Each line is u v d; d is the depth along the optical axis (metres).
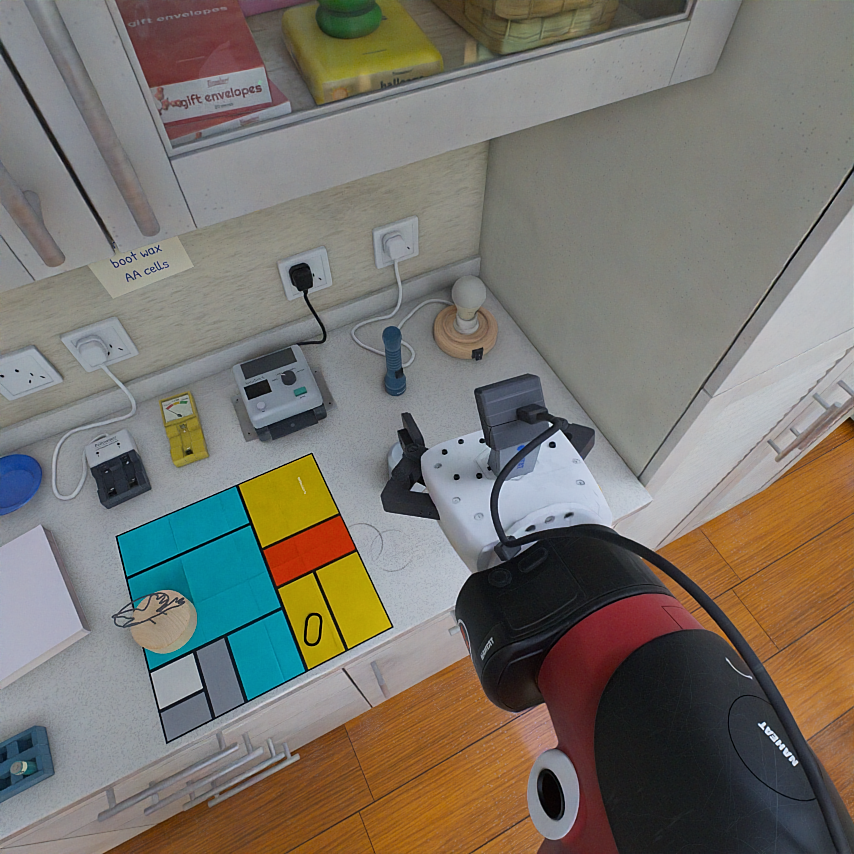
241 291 0.941
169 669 0.779
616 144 0.687
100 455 0.920
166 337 0.942
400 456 0.856
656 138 0.629
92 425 0.977
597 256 0.806
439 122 0.439
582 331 0.916
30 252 0.370
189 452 0.938
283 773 1.449
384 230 0.971
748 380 0.732
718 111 0.548
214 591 0.836
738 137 0.540
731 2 0.477
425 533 0.885
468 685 1.560
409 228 0.995
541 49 0.435
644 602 0.263
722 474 1.210
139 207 0.337
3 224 0.349
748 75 0.507
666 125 0.610
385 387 1.017
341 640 0.800
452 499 0.357
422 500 0.387
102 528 0.887
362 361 1.060
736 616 1.657
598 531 0.226
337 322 1.089
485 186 1.012
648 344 0.781
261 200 0.420
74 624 0.783
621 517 0.903
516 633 0.270
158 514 0.900
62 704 0.756
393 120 0.419
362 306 1.087
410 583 0.844
